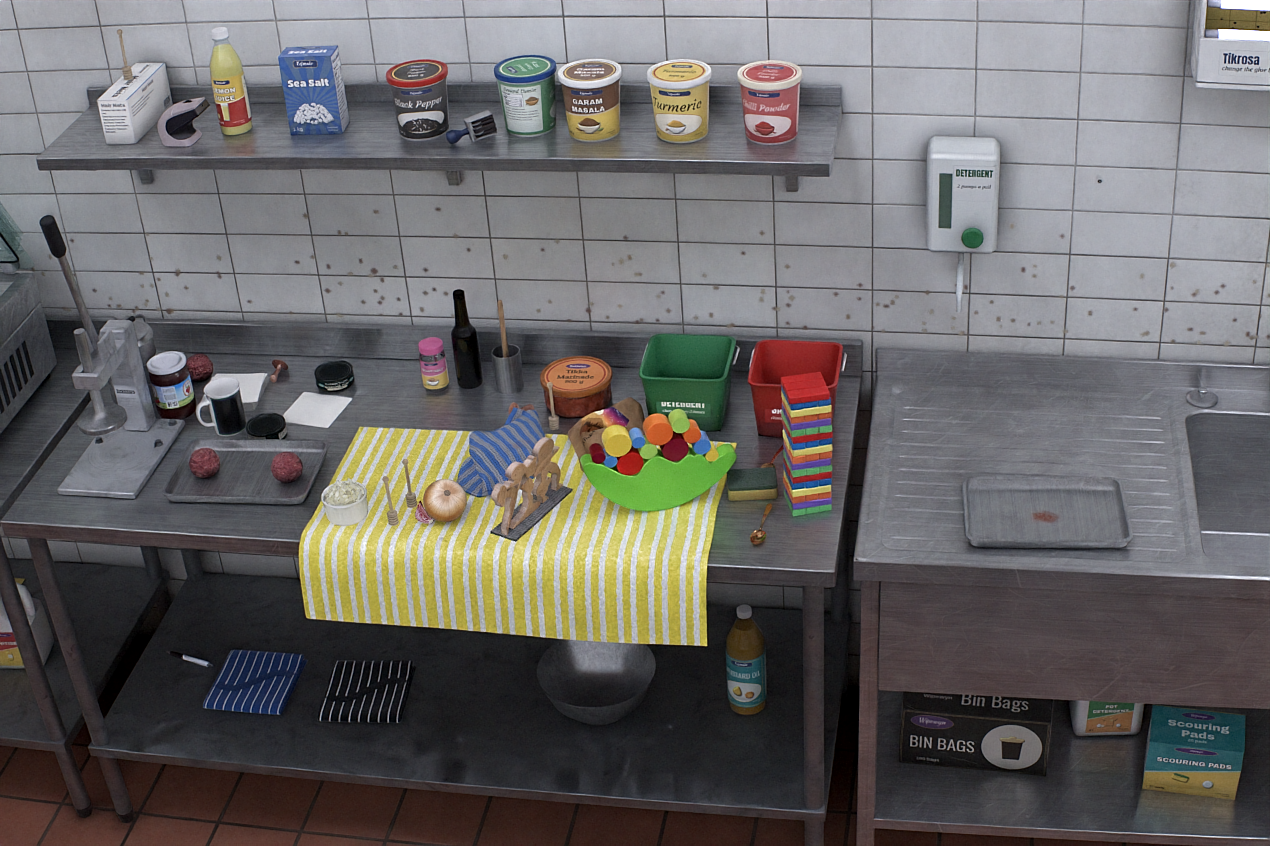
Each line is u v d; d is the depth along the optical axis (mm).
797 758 3781
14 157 3892
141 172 3839
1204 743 3597
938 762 3789
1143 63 3340
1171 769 3641
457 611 3425
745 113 3348
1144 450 3533
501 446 3608
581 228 3756
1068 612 3281
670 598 3327
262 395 3905
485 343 3933
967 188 3448
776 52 3463
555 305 3873
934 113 3476
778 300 3772
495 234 3799
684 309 3824
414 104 3424
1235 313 3599
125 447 3734
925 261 3661
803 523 3393
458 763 3831
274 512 3529
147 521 3529
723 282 3771
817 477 3373
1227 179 3440
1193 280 3576
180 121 3509
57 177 3903
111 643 4238
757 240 3702
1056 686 3385
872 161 3557
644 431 3365
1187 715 3672
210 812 4089
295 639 4215
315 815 4066
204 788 4157
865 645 3427
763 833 3940
